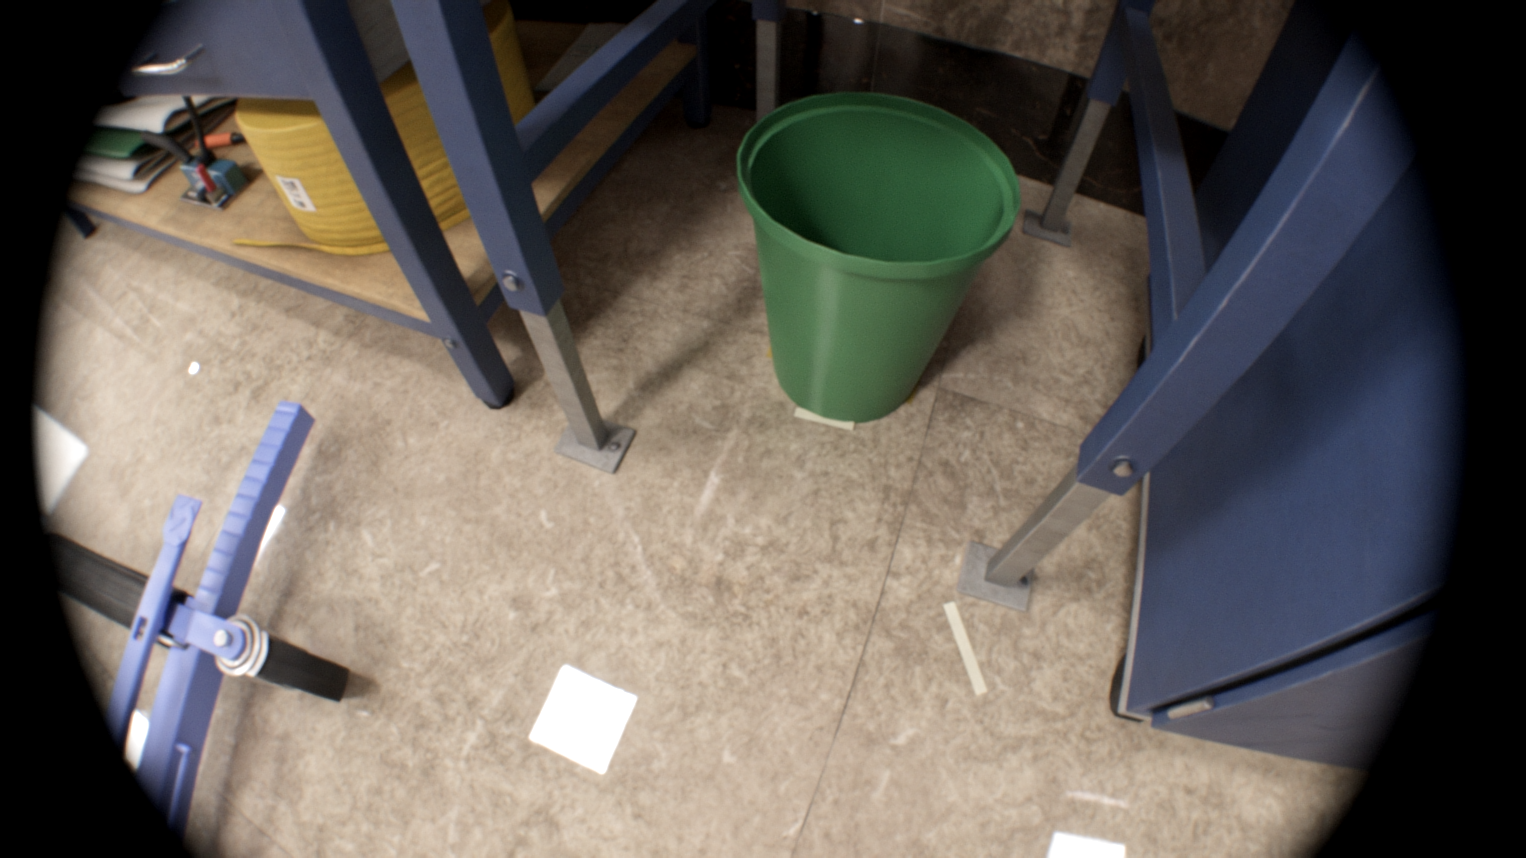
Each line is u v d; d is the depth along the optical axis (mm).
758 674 604
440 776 539
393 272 675
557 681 597
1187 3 674
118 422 759
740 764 557
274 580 640
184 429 753
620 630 627
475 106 353
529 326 553
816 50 973
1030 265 905
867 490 712
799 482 718
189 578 632
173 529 497
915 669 604
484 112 363
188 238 752
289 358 820
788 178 663
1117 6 630
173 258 966
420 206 522
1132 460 393
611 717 580
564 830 518
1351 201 198
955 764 551
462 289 620
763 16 815
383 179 468
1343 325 318
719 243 922
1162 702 422
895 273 493
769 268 596
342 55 379
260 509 610
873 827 522
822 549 675
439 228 556
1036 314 852
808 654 615
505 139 393
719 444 744
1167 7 693
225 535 578
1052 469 723
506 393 761
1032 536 532
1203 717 379
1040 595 641
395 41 464
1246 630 343
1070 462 727
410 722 566
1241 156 513
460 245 695
